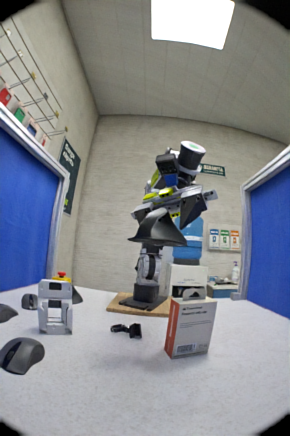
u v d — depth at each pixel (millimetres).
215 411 124
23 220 632
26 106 753
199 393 173
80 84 1368
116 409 140
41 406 109
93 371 225
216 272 1742
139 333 391
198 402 152
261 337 331
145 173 1940
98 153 2006
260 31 533
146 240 294
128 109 1990
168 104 1835
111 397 165
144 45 1044
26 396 116
